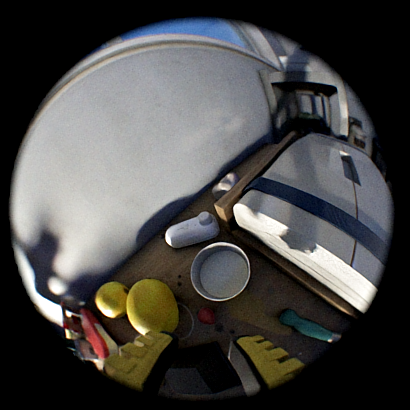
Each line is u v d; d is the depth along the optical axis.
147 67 0.079
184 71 0.119
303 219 0.073
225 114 0.230
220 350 0.064
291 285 0.095
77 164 0.104
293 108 0.467
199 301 0.130
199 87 0.159
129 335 0.096
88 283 0.173
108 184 0.158
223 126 0.246
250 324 0.084
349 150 0.073
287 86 0.301
